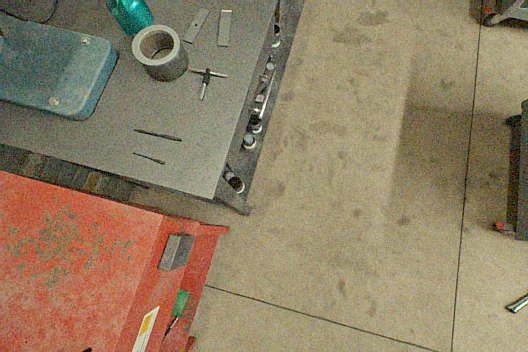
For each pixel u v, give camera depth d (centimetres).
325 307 125.0
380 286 127.3
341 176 140.5
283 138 145.6
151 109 53.3
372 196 137.9
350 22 164.4
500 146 144.8
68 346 43.0
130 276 45.6
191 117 52.9
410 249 131.5
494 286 127.5
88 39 53.3
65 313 44.1
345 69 156.3
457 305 125.4
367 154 143.5
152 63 49.4
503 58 158.4
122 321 43.9
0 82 51.1
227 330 122.5
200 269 110.1
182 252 56.9
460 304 125.5
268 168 141.4
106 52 52.9
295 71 155.8
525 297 125.2
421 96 152.1
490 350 120.9
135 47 50.3
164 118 52.9
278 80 129.5
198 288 108.3
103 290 45.0
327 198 137.6
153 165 50.5
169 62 50.1
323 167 141.7
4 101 52.3
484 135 146.4
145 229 47.5
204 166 50.5
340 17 165.3
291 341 121.5
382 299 125.9
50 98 49.4
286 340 121.6
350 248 131.6
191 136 51.9
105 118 52.8
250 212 135.4
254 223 134.4
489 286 127.5
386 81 154.4
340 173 140.9
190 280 109.1
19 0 59.8
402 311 124.7
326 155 143.3
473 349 120.9
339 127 147.3
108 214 48.1
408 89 153.2
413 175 140.7
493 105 150.8
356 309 124.9
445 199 137.7
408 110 149.9
